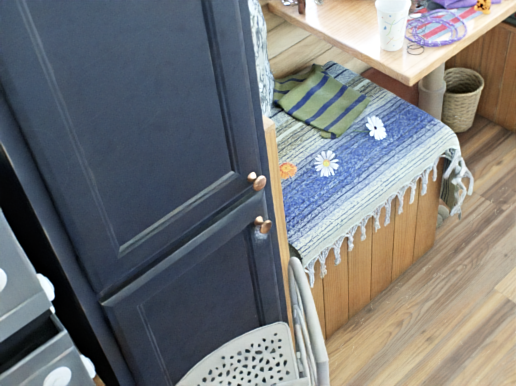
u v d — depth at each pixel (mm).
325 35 1727
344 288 1854
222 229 1238
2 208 1282
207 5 959
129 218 1071
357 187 1668
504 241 2131
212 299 1345
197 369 1035
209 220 1232
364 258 1846
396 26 1582
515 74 2319
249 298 1438
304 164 1725
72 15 829
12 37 781
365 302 1998
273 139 1292
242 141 1153
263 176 1203
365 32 1704
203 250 1230
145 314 1221
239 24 1018
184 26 956
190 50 985
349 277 1841
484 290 2012
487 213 2217
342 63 2239
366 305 2017
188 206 1147
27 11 784
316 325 666
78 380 962
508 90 2380
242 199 1261
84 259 1042
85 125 924
